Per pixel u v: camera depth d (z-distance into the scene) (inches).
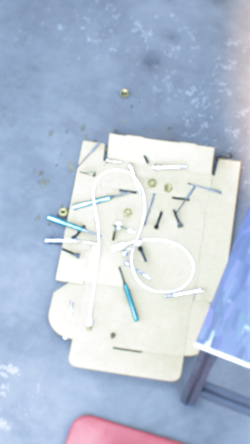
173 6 99.43
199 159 91.53
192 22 98.72
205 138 94.02
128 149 92.20
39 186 92.31
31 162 93.20
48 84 96.20
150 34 98.21
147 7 99.39
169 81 96.25
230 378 85.70
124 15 99.04
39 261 89.67
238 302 58.56
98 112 95.05
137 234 90.15
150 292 87.91
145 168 92.52
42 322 87.62
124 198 91.54
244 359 57.30
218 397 76.64
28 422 84.35
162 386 85.49
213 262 88.80
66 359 86.40
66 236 90.35
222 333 57.88
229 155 92.99
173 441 83.18
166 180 91.99
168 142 91.25
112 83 96.19
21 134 94.26
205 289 87.78
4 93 95.88
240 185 92.27
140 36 98.12
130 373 83.12
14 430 84.08
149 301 87.39
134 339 85.23
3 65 97.02
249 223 60.35
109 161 92.55
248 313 58.31
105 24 98.66
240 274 59.18
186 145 91.12
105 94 95.76
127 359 84.02
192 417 84.46
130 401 85.02
